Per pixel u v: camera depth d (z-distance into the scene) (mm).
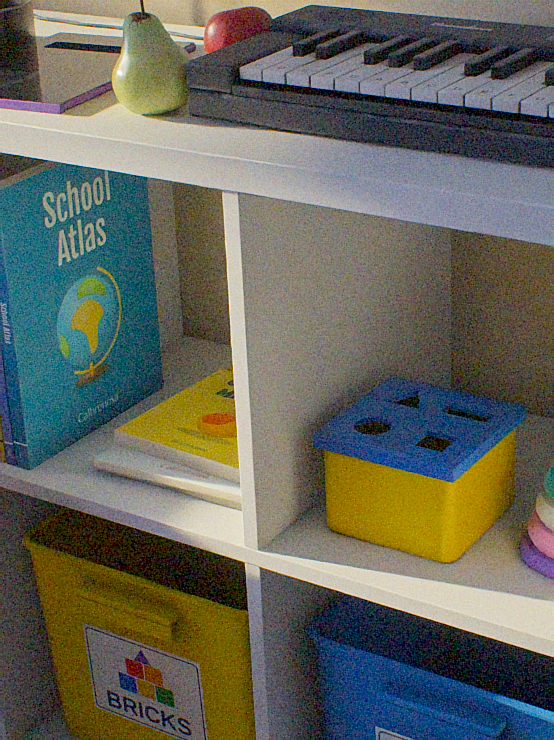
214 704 1650
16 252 1554
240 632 1583
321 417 1523
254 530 1468
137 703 1718
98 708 1759
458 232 1691
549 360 1687
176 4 1783
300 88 1397
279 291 1419
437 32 1414
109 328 1697
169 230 1865
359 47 1428
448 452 1414
